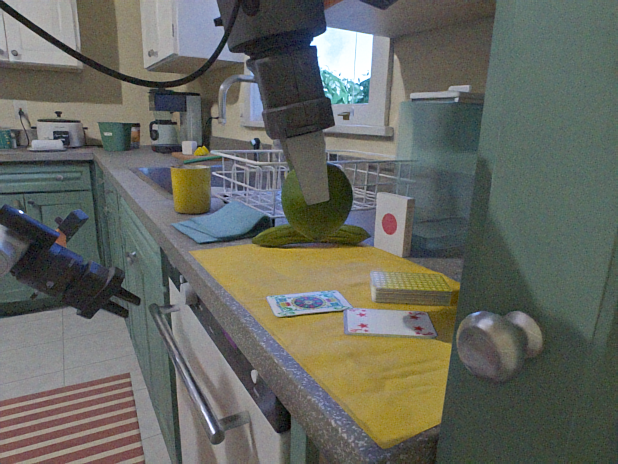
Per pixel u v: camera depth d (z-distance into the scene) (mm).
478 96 637
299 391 324
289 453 500
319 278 544
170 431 1174
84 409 1601
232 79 1381
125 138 2382
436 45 968
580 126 160
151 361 1364
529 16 173
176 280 874
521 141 182
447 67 948
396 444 266
